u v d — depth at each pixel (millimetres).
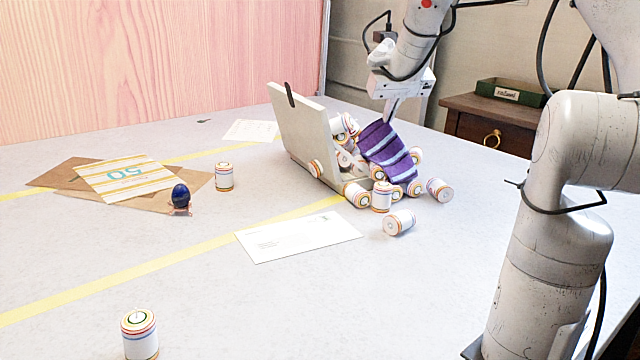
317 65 1788
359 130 1080
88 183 976
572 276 443
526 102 1536
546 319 469
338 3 2042
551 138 411
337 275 726
